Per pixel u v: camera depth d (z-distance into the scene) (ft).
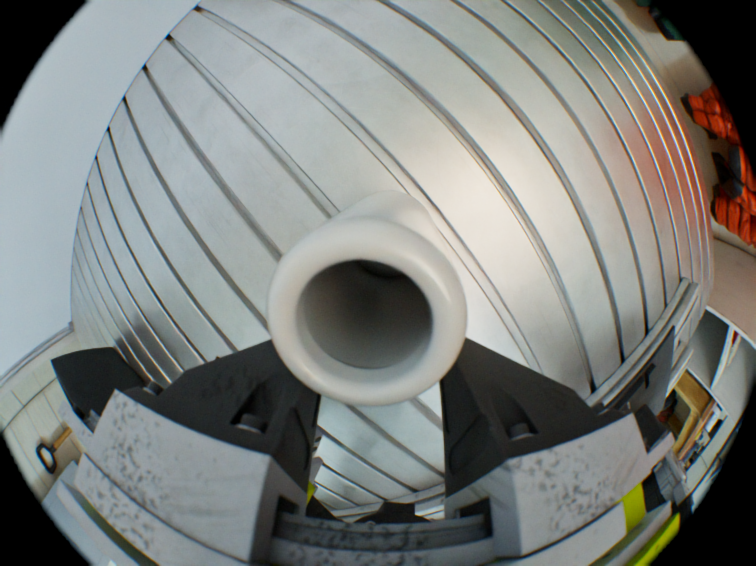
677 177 0.374
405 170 0.581
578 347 0.654
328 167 0.595
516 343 0.673
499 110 0.499
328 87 0.530
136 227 0.708
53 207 0.478
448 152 0.553
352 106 0.542
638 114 0.363
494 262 0.615
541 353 0.671
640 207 0.482
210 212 0.659
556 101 0.453
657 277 0.528
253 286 0.708
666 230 0.467
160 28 0.357
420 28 0.443
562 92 0.437
